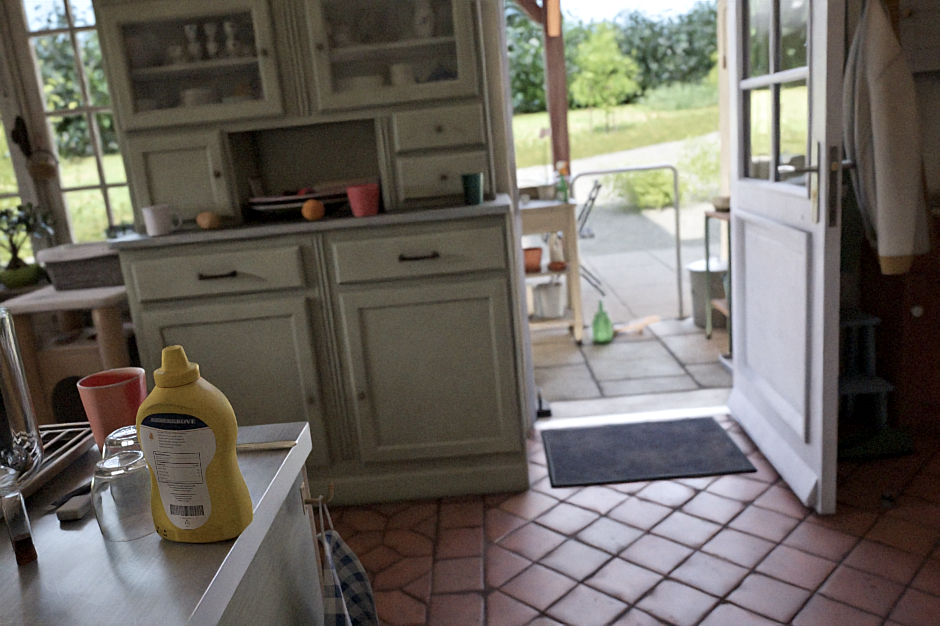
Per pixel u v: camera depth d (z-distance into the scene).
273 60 2.427
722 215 3.763
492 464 2.600
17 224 2.873
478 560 2.216
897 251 1.999
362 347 2.490
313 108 2.479
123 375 0.980
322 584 1.053
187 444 0.695
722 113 4.909
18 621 0.621
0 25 2.857
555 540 2.281
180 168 2.518
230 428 0.707
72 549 0.732
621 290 5.575
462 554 2.255
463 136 2.471
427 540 2.354
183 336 2.499
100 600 0.640
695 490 2.507
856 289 2.897
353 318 2.467
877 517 2.236
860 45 1.982
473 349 2.491
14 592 0.666
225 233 2.402
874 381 2.706
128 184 2.548
